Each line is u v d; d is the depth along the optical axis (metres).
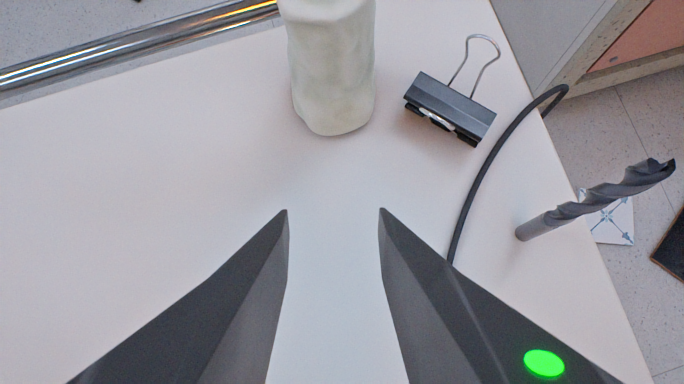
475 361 0.069
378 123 0.289
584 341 0.254
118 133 0.292
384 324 0.260
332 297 0.264
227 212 0.278
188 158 0.287
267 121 0.291
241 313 0.084
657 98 1.161
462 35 0.302
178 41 0.345
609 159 1.126
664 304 1.040
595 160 1.127
